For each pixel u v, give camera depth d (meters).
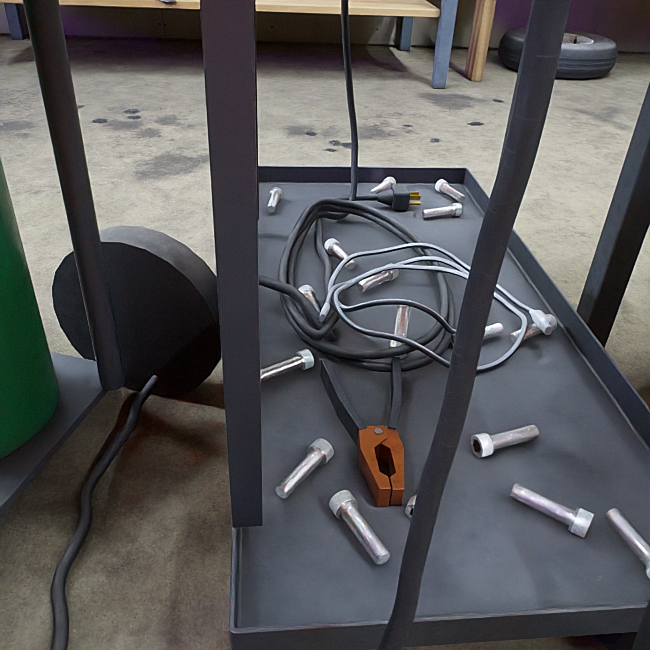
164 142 1.477
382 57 2.348
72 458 0.662
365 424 0.532
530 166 0.213
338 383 0.541
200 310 0.660
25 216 1.125
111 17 2.361
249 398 0.347
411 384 0.578
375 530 0.444
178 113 1.667
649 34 2.574
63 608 0.515
